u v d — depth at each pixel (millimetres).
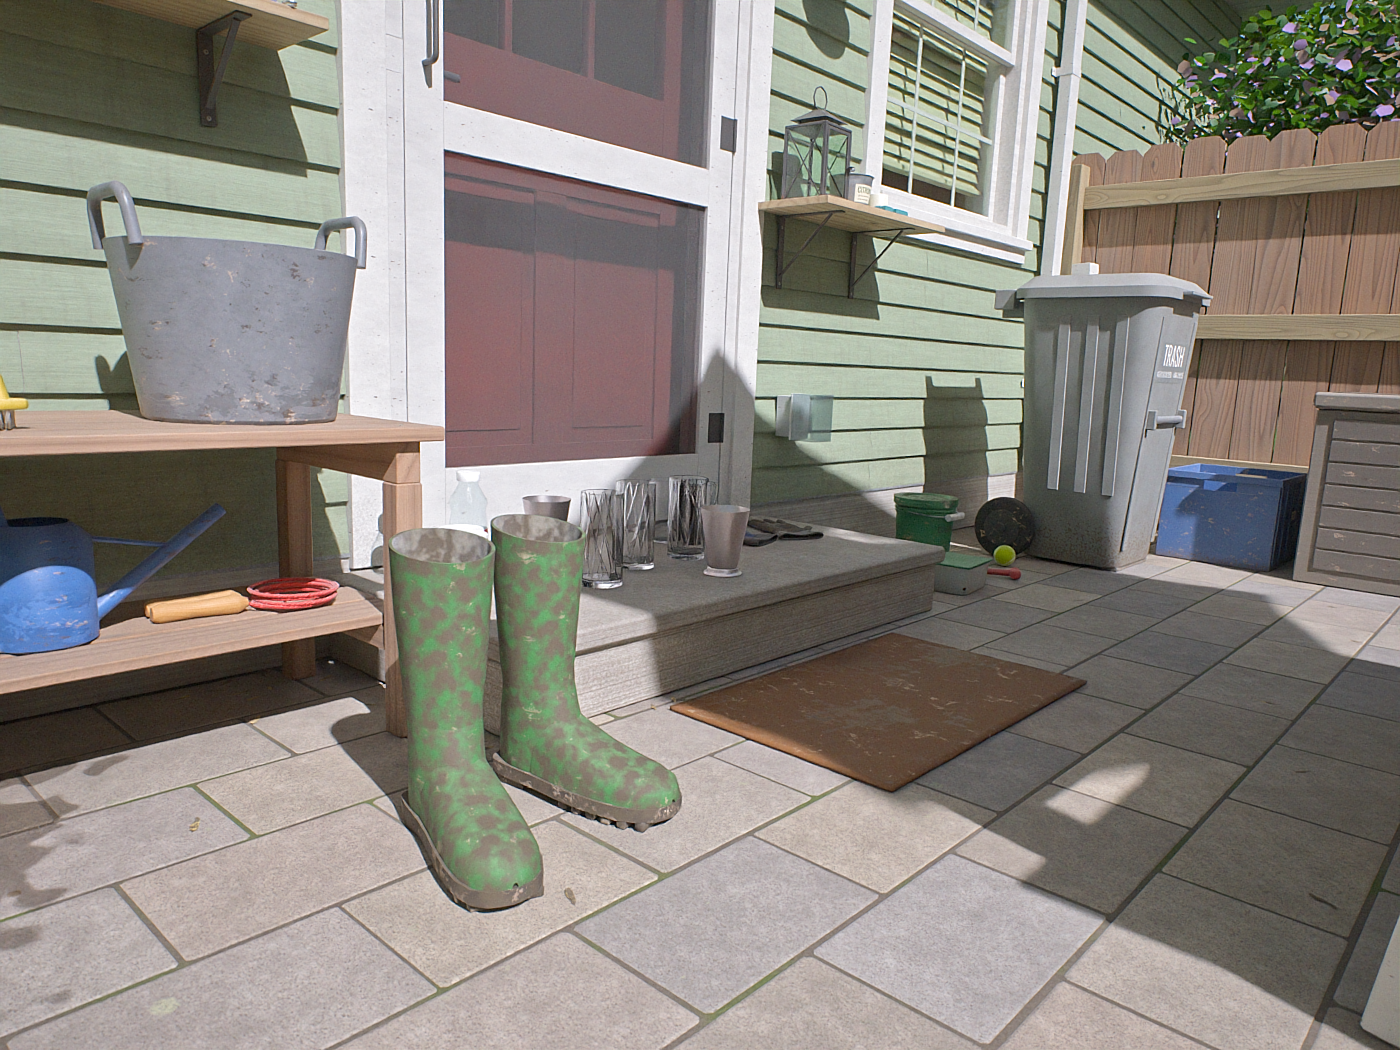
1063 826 1289
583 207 2182
